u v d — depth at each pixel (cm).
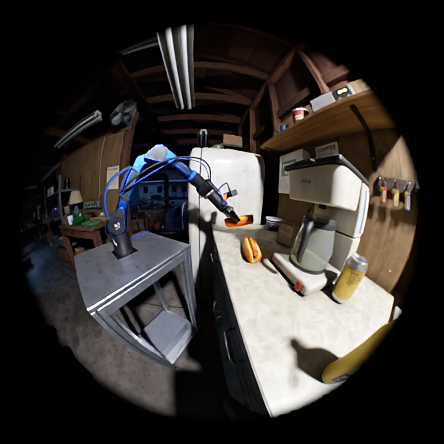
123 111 56.4
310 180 19.7
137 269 27.2
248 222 54.0
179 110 180.9
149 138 230.7
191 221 82.0
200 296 107.0
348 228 19.5
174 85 45.7
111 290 16.9
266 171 115.4
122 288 19.0
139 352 16.9
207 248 89.3
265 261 37.0
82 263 20.1
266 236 61.2
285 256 32.5
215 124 214.6
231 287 25.5
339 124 17.7
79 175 74.5
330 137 29.0
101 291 15.2
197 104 146.9
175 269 156.5
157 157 31.2
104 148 78.2
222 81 84.5
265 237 59.6
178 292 114.7
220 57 37.3
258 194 83.6
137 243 43.0
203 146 206.2
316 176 18.0
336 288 15.8
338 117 14.8
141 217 251.9
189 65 26.7
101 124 169.6
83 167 75.0
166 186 787.3
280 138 48.6
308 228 20.1
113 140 78.6
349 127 15.3
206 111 173.4
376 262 13.7
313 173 18.7
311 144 43.1
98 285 16.3
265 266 34.1
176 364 36.9
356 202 14.7
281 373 5.0
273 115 70.4
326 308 14.4
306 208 55.4
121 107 54.0
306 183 21.5
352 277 12.3
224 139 142.2
